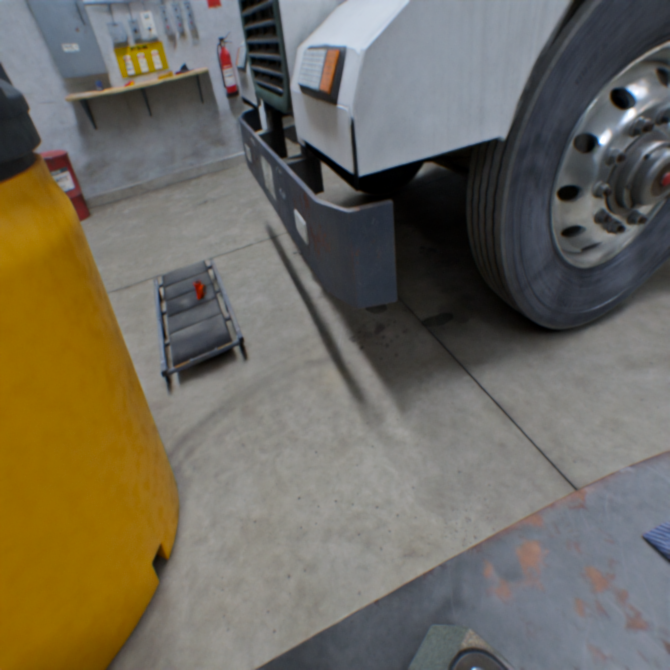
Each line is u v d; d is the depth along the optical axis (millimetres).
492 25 1205
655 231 1821
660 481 326
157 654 1212
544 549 299
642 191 1534
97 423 1124
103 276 3398
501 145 1520
